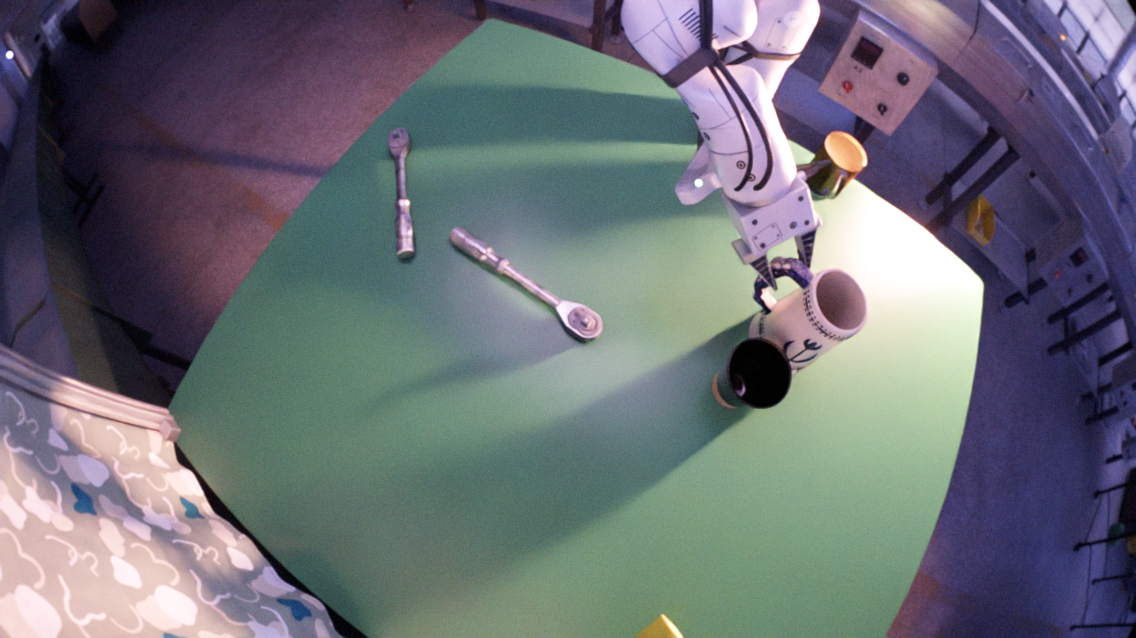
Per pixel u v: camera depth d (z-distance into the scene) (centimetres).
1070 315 119.9
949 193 139.1
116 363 65.8
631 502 52.6
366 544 50.5
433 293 61.8
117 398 43.1
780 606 47.1
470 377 57.9
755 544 50.3
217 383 57.3
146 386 71.9
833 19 212.6
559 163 68.9
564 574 49.7
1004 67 64.9
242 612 34.3
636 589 48.9
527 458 54.5
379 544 50.6
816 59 194.3
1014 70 62.1
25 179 70.0
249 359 58.6
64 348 48.7
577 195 66.9
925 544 47.9
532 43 79.6
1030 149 77.4
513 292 61.8
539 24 197.1
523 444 55.1
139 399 64.5
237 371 58.0
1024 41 57.3
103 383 54.7
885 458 53.1
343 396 57.0
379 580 49.0
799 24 44.1
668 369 58.1
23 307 46.8
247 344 59.4
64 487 22.7
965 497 119.5
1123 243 49.5
